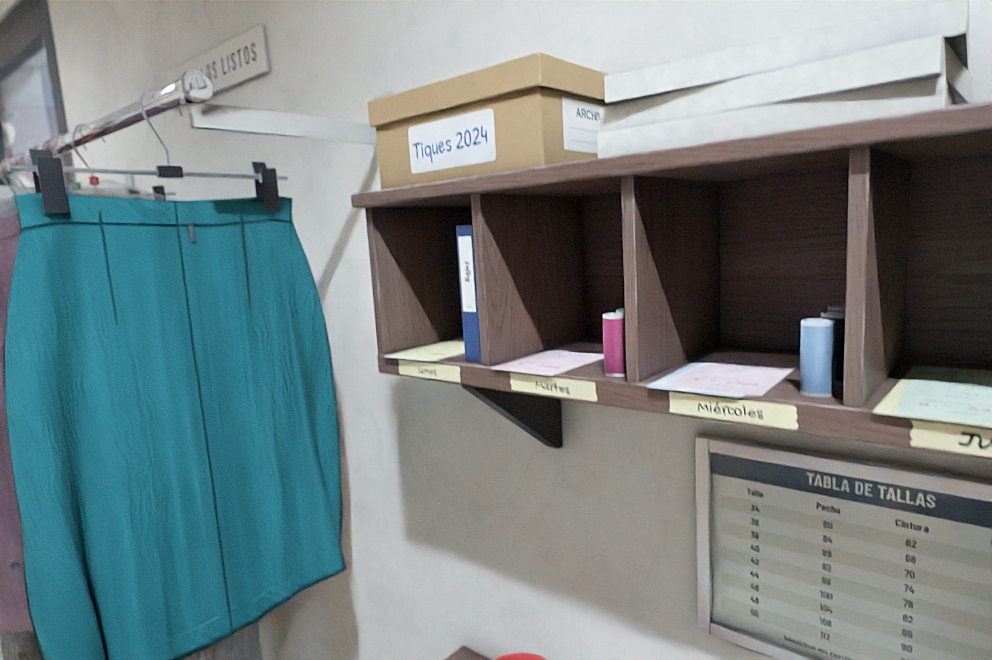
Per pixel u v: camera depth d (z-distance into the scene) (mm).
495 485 941
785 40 431
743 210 642
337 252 1103
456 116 626
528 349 692
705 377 536
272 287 925
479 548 985
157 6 1384
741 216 644
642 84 496
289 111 1130
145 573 801
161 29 1388
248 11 1164
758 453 662
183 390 837
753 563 694
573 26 741
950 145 429
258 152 1215
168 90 755
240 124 790
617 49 711
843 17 567
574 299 757
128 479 782
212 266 860
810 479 641
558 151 586
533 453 884
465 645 1044
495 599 980
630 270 524
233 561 901
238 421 899
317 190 1112
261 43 1139
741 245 648
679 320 592
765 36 611
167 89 757
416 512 1073
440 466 1015
